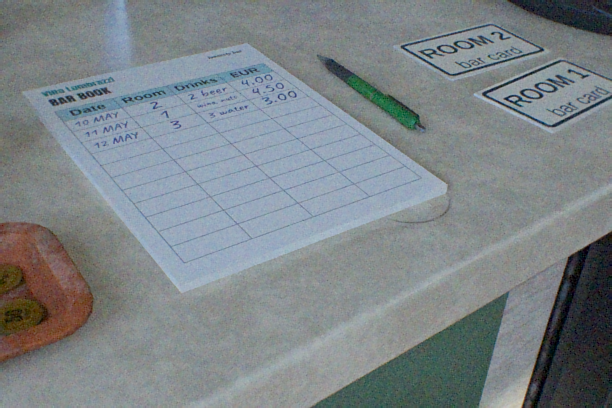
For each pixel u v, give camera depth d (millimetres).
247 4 764
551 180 539
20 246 429
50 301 403
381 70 663
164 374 377
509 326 619
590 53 720
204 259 438
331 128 565
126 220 465
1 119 559
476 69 672
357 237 474
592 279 642
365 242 470
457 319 486
